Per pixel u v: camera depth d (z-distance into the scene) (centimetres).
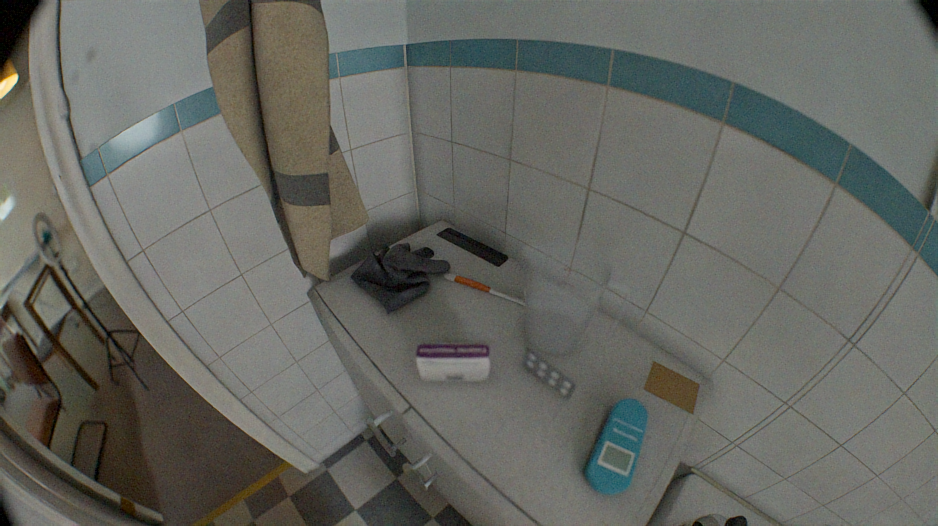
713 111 24.8
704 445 46.7
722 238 31.3
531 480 32.0
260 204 48.1
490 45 40.0
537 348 46.5
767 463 35.8
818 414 26.1
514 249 61.2
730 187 27.7
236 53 24.4
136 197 28.3
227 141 37.6
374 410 75.0
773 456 34.4
